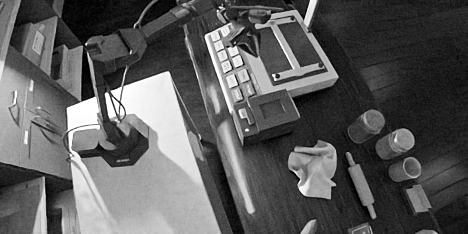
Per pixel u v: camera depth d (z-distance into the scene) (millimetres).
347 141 790
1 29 1074
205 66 922
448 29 2268
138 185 753
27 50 1343
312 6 766
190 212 719
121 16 2338
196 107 1872
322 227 677
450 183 1571
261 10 552
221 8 601
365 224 658
